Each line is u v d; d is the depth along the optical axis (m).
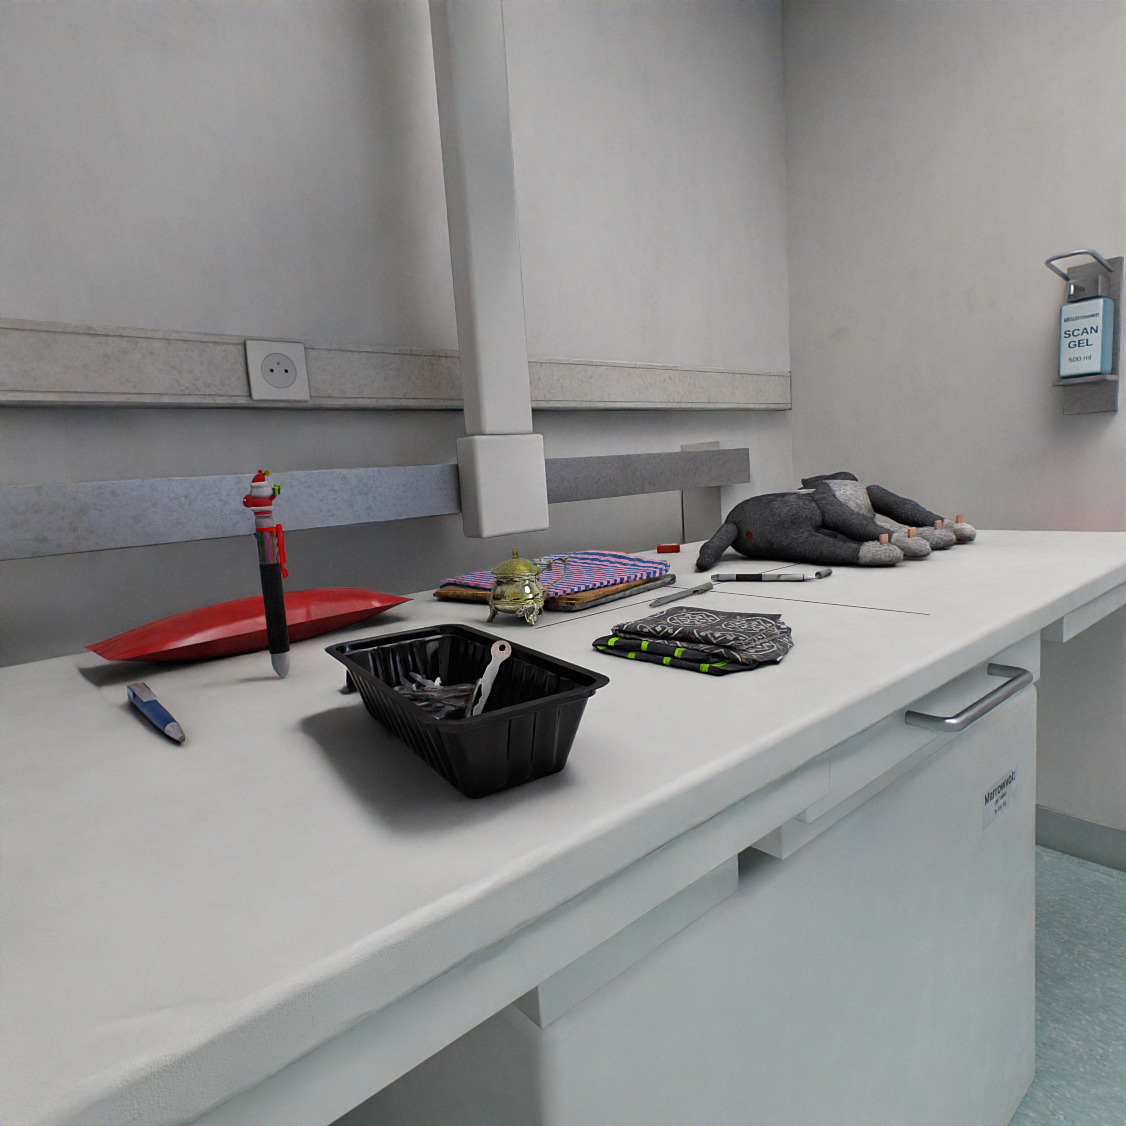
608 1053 0.475
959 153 1.624
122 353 0.933
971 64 1.586
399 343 1.234
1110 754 1.558
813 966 0.644
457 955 0.272
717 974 0.550
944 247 1.671
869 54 1.743
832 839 0.655
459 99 1.040
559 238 1.450
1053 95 1.484
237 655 0.695
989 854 0.916
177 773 0.411
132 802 0.376
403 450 1.250
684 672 0.538
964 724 0.583
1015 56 1.524
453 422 1.312
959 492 1.715
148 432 0.998
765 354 1.930
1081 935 1.392
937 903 0.817
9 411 0.900
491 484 1.110
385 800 0.357
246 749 0.441
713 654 0.551
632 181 1.575
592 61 1.483
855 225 1.819
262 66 1.071
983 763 0.888
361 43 1.166
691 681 0.515
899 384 1.787
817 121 1.860
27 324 0.869
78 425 0.946
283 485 0.963
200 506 0.899
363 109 1.173
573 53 1.449
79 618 0.957
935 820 0.802
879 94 1.737
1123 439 1.468
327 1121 0.263
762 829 0.438
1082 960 1.327
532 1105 0.456
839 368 1.899
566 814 0.329
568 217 1.463
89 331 0.909
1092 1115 1.030
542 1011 0.435
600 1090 0.472
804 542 1.023
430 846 0.309
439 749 0.347
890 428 1.818
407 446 1.254
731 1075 0.568
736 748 0.391
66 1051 0.210
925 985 0.805
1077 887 1.539
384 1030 0.276
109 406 0.947
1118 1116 1.027
